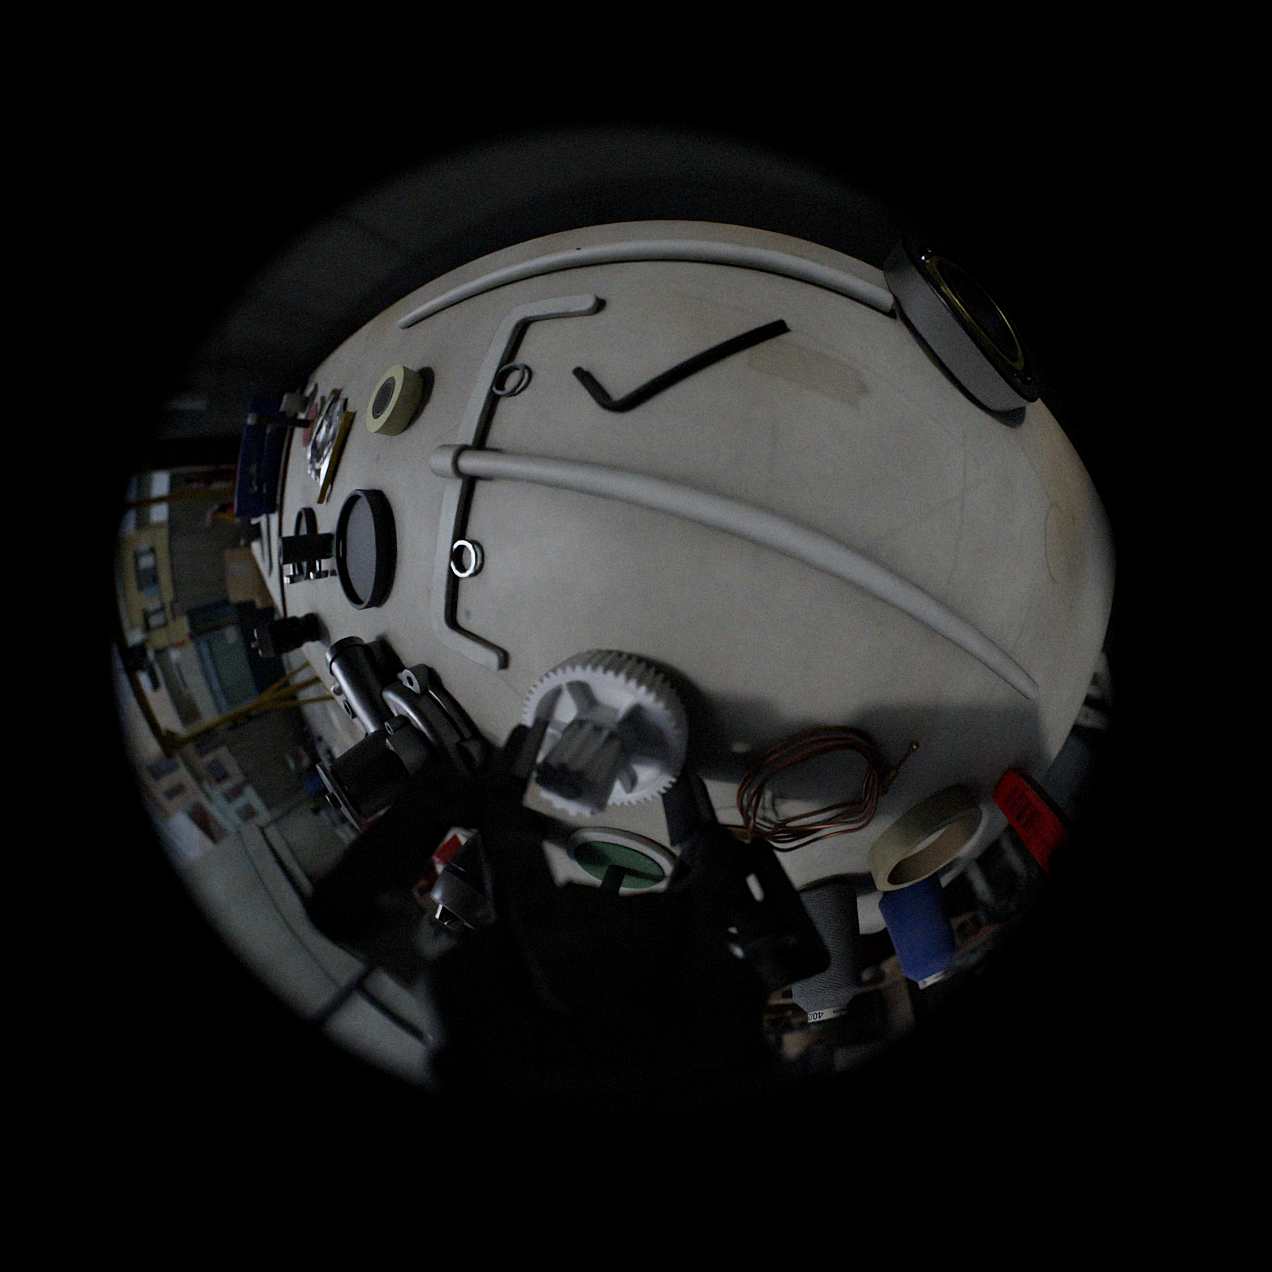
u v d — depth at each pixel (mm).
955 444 53
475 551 137
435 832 61
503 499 129
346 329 144
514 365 104
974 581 65
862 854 112
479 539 139
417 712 158
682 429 98
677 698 124
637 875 160
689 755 132
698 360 83
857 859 114
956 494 60
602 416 106
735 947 1173
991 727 67
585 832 165
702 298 74
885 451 71
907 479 71
